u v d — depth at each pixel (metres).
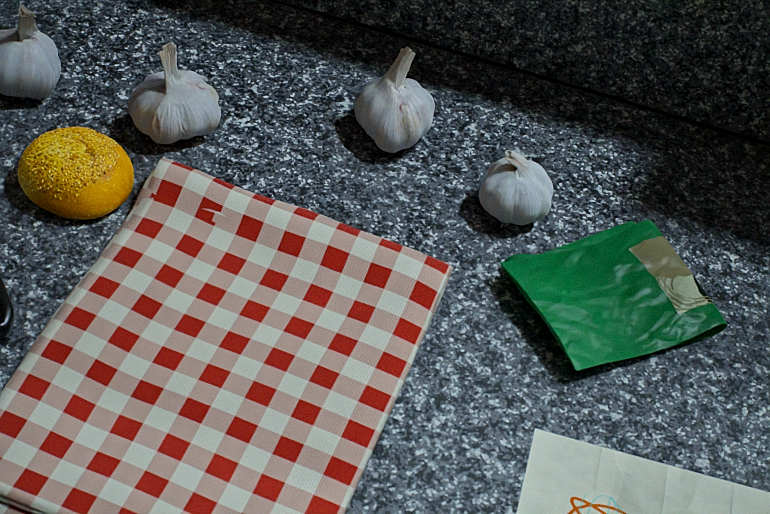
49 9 1.136
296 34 1.160
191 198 0.990
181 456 0.852
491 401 0.925
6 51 1.026
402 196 1.046
